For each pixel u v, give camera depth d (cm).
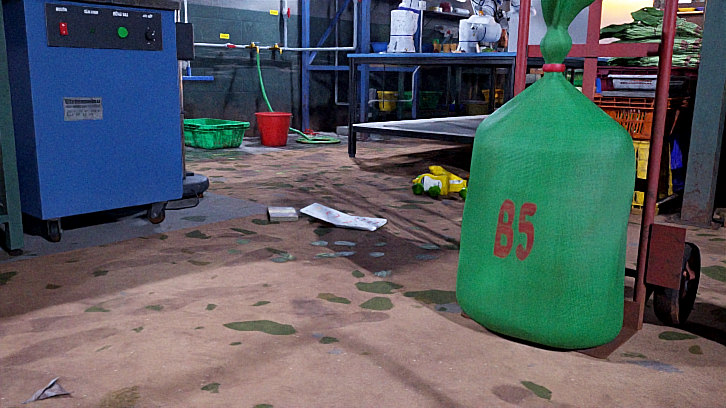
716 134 246.2
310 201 288.6
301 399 114.0
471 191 142.7
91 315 150.2
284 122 498.8
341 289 172.1
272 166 393.0
